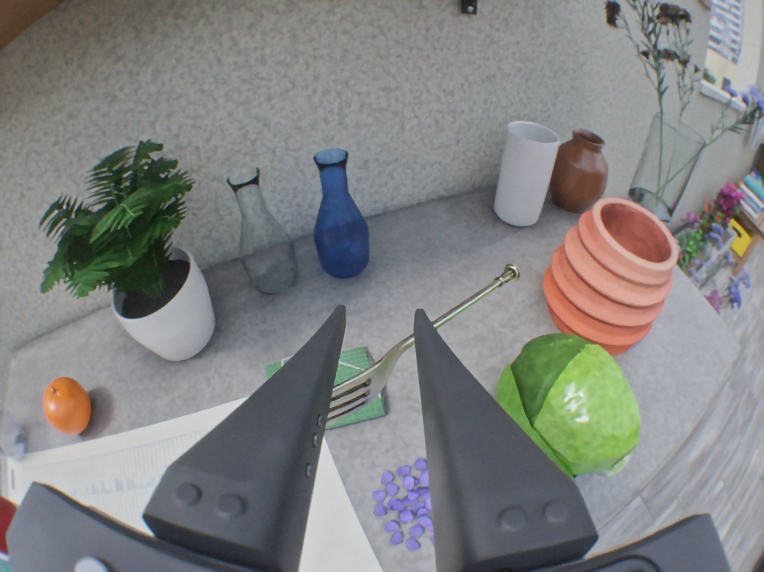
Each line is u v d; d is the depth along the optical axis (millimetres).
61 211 234
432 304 429
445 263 475
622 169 743
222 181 412
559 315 372
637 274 282
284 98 369
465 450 59
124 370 368
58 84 208
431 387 85
